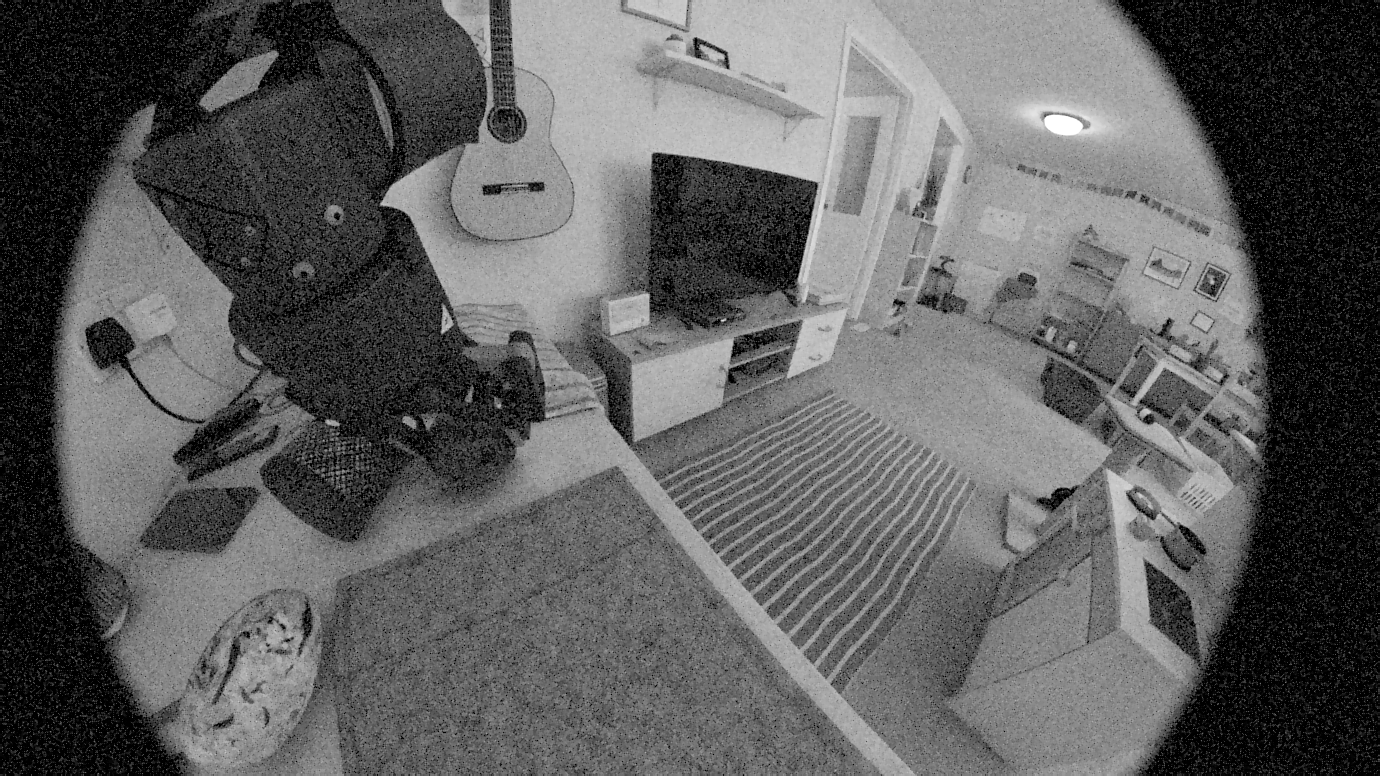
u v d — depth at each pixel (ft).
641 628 0.496
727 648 0.469
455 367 0.423
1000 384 6.297
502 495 0.733
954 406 5.365
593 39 2.355
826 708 0.386
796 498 3.591
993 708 1.311
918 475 3.856
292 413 0.938
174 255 0.640
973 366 7.047
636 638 0.482
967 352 7.851
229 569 0.427
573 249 3.615
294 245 0.176
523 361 0.460
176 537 0.406
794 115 3.922
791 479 3.836
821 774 0.299
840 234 8.385
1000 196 9.392
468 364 0.437
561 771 0.310
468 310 1.470
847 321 9.042
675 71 2.765
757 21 2.917
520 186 2.527
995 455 4.170
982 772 1.168
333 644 0.392
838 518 3.341
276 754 0.210
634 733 0.361
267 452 0.755
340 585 0.477
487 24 1.830
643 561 0.602
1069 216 7.311
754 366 5.278
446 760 0.292
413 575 0.529
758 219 4.016
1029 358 8.111
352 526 0.509
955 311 11.724
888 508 3.421
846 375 6.173
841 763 0.307
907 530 3.151
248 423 0.722
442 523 0.651
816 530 3.222
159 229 0.529
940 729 1.536
